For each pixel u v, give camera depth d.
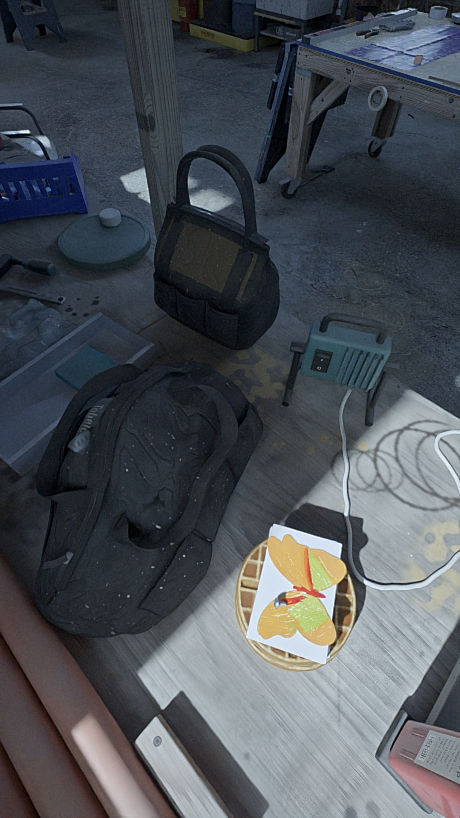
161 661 0.540
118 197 3.210
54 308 0.951
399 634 0.564
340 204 3.204
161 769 0.454
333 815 0.458
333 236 2.934
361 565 0.617
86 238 1.083
